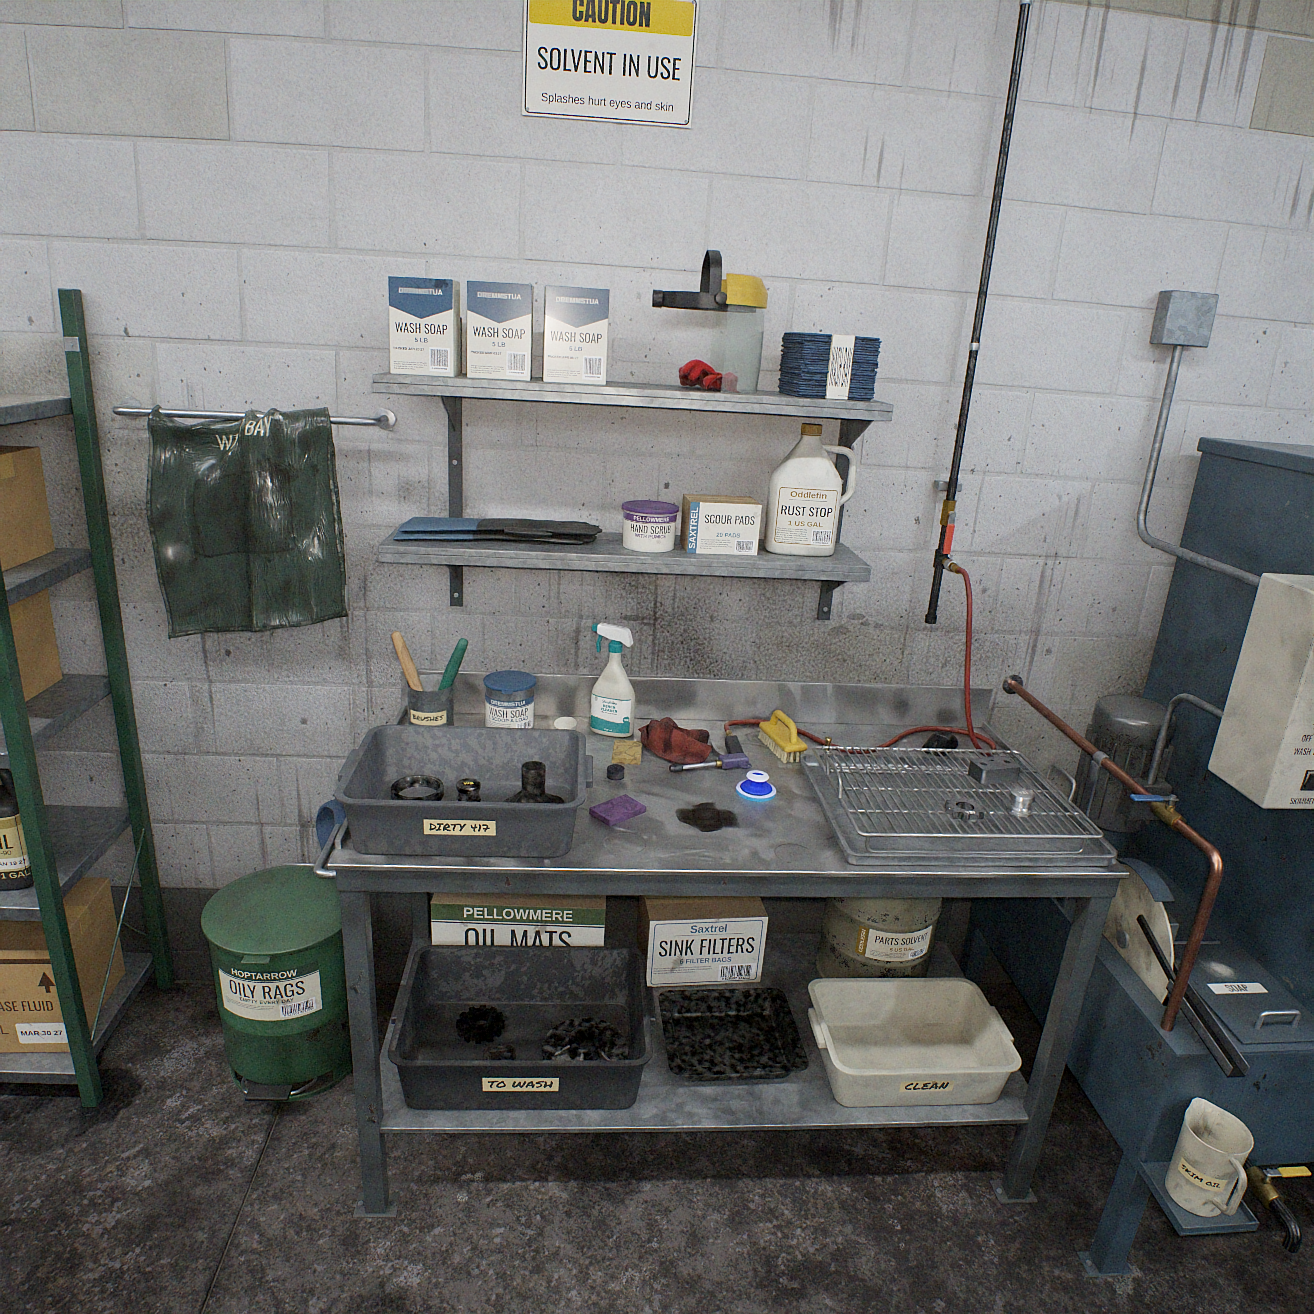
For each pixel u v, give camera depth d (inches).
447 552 75.54
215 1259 69.31
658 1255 72.41
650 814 71.76
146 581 84.32
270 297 77.06
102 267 75.25
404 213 75.65
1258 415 86.51
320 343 78.60
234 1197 74.60
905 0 72.85
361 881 63.38
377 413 80.69
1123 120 76.95
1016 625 92.05
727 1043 82.74
